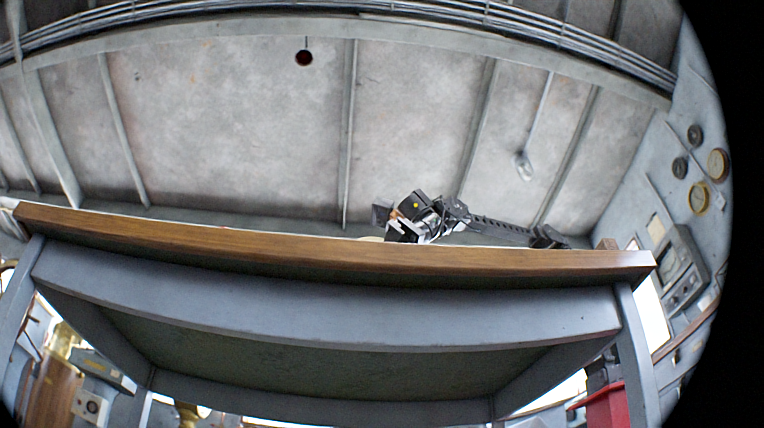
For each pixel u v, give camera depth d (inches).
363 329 17.10
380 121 81.38
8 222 122.75
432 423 33.34
